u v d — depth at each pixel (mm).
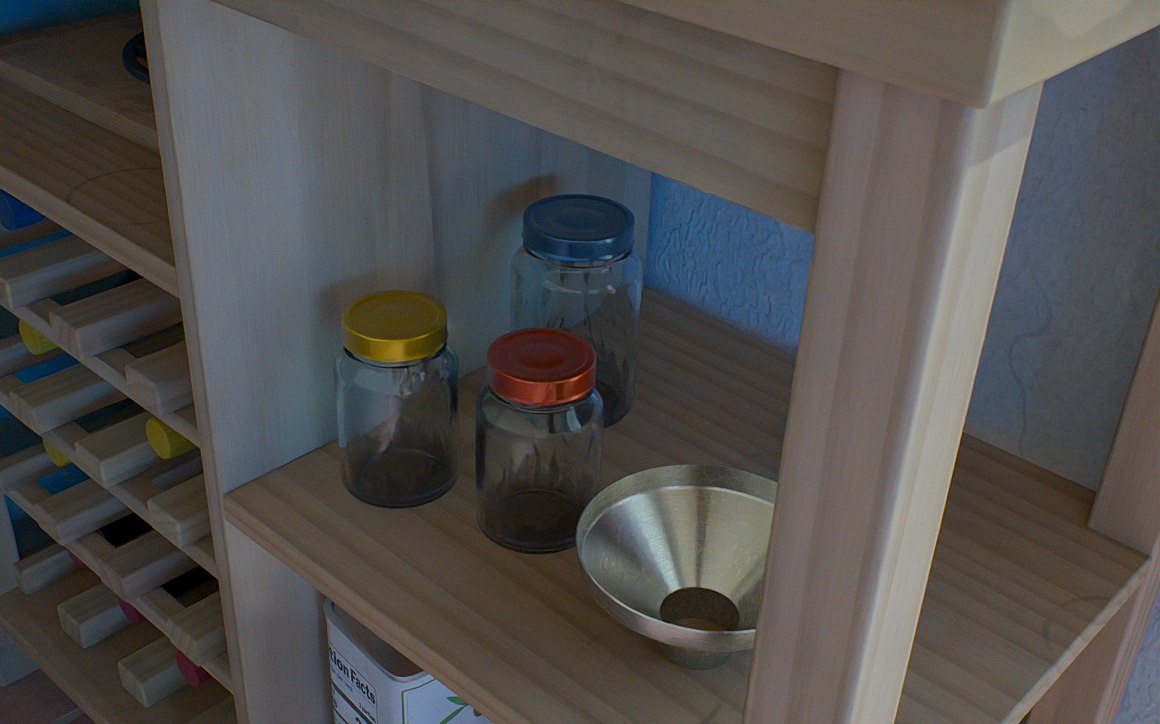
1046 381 872
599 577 684
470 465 846
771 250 991
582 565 659
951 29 336
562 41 466
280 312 788
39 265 1000
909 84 351
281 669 916
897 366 406
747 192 434
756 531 727
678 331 1005
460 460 850
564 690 682
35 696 1269
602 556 700
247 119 716
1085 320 837
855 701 478
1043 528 815
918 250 385
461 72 508
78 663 1159
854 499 438
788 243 977
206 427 788
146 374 876
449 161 844
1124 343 825
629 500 729
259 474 827
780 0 368
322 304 811
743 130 426
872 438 423
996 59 333
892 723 522
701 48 425
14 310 1012
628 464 855
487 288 921
